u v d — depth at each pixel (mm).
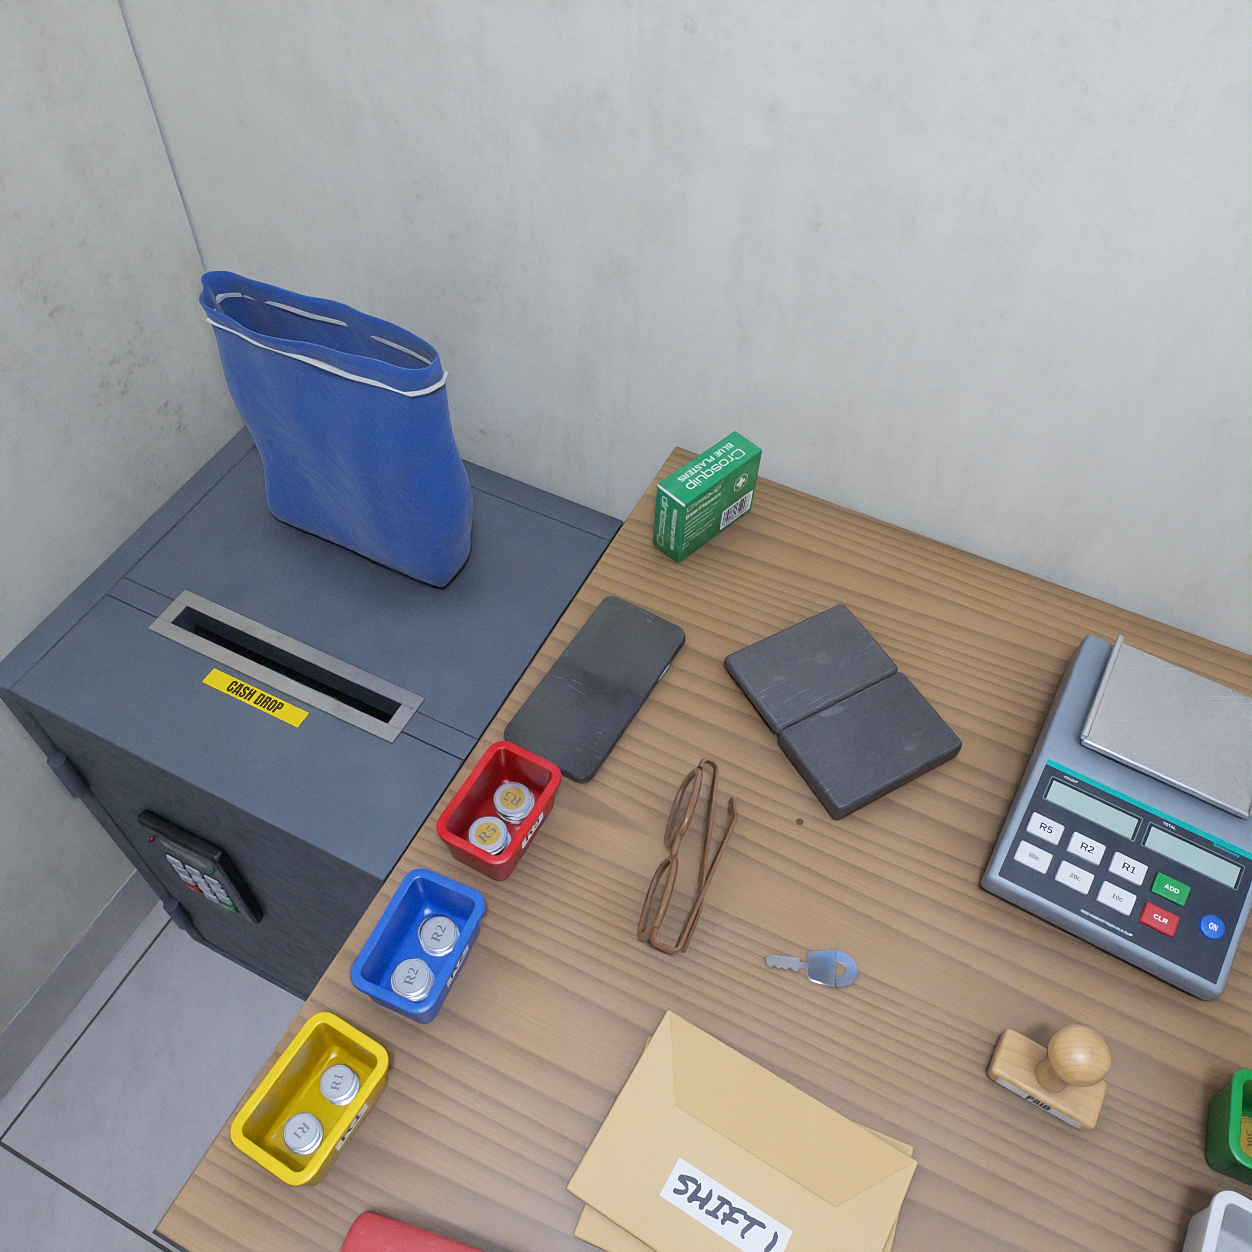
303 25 815
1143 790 699
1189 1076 638
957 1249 580
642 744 763
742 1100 614
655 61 710
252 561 1005
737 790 743
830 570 866
